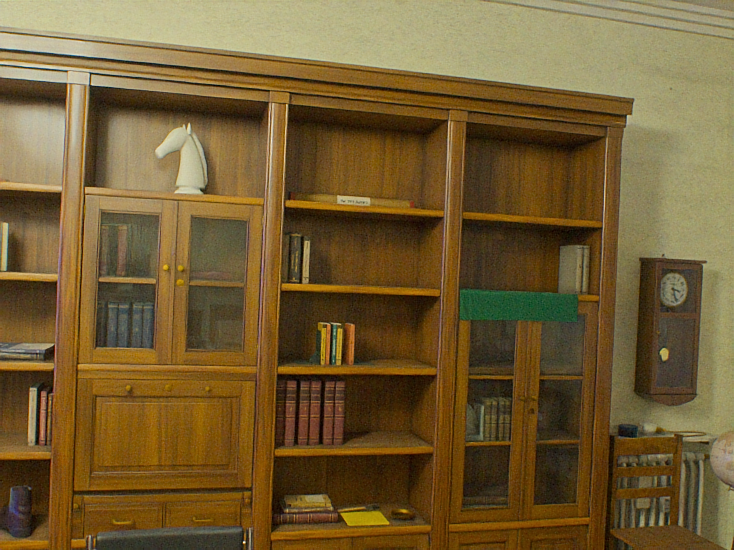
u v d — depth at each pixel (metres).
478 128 3.443
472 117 3.315
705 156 4.033
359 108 3.184
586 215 3.624
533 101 3.307
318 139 3.476
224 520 3.054
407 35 3.597
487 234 3.695
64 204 2.879
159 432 2.993
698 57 4.017
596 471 3.476
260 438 3.077
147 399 2.985
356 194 3.524
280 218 3.091
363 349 3.540
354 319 3.528
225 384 3.053
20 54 2.812
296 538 3.125
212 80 2.999
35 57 2.826
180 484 3.011
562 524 3.439
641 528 3.591
